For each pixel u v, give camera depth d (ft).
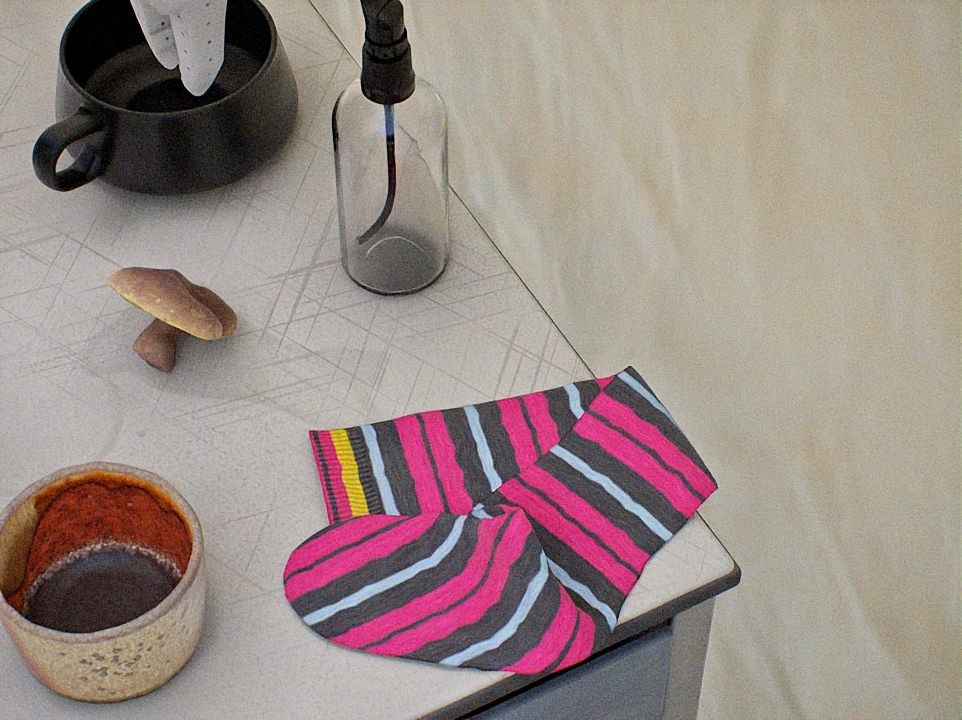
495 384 2.833
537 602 2.508
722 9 2.825
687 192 3.123
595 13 3.183
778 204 2.883
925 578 2.874
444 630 2.567
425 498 2.695
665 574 2.630
